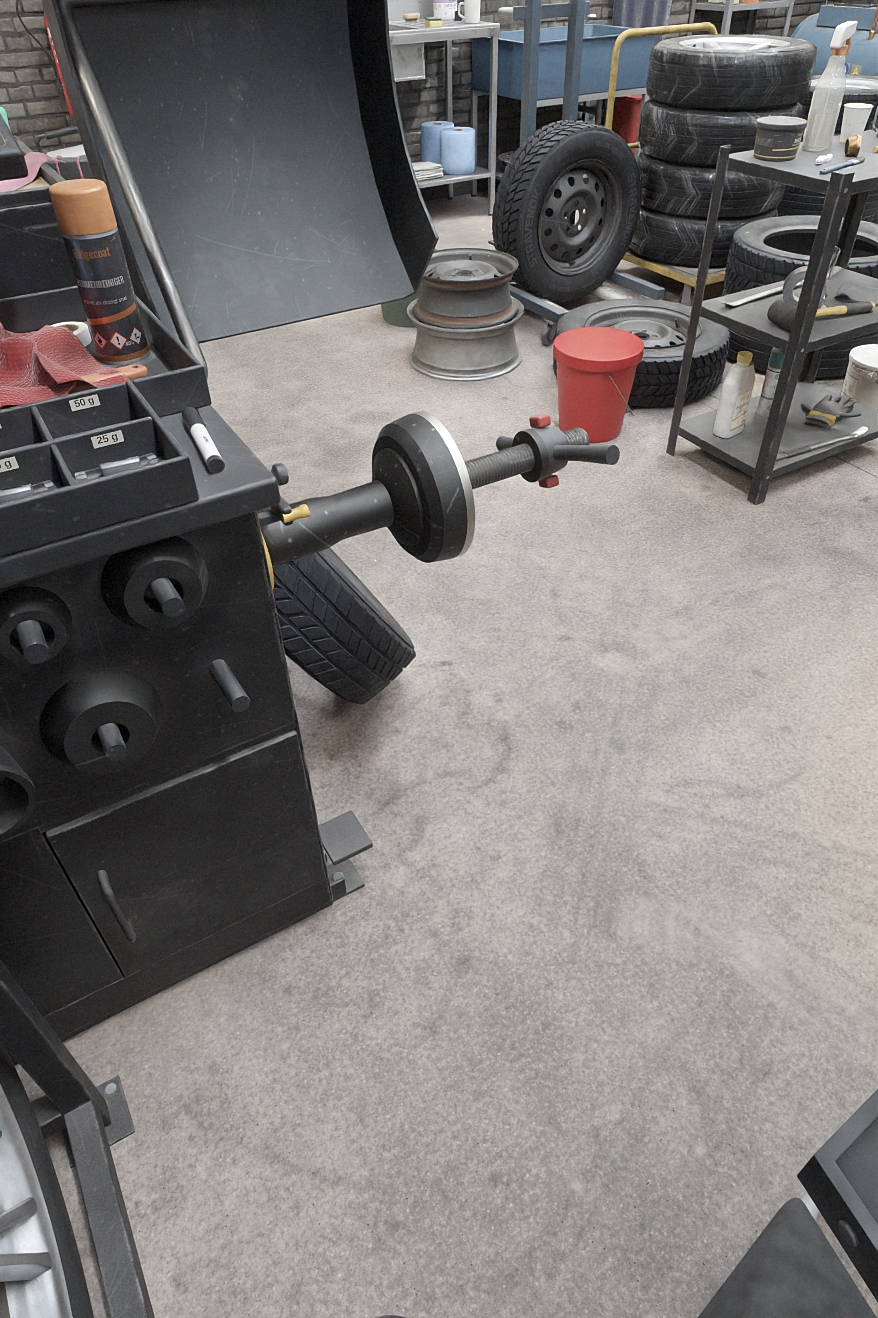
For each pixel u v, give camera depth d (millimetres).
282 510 905
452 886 1463
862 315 2228
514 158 3161
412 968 1350
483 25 4149
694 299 2311
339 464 2611
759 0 5243
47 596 813
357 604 1444
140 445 854
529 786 1628
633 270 3989
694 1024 1273
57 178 1216
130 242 1487
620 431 2744
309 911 1394
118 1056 1253
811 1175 473
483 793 1617
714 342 2828
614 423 2652
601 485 2486
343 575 1445
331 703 1811
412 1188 1115
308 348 3329
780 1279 931
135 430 843
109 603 851
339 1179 1125
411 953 1369
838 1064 1225
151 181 1488
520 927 1401
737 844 1518
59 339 1089
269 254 1590
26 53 3716
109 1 1336
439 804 1599
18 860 1006
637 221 3435
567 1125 1170
